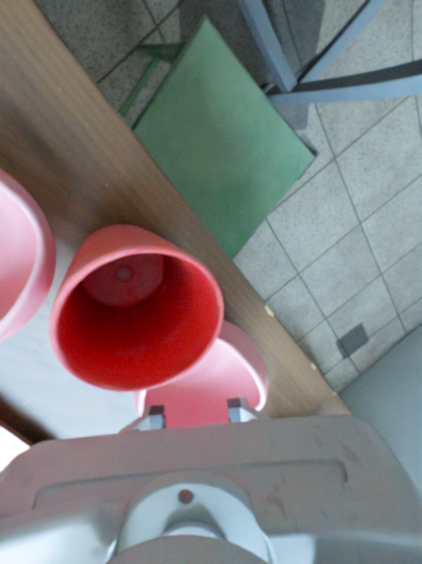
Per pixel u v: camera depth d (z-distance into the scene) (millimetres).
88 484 172
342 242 1337
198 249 312
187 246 307
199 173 591
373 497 145
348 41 807
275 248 1240
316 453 171
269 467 168
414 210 1391
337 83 682
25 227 243
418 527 137
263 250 1226
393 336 1711
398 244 1445
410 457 1463
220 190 618
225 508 144
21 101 224
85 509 139
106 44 823
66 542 137
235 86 552
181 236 301
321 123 1095
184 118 546
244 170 618
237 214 651
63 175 249
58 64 223
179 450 184
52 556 138
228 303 351
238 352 283
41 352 303
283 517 139
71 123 238
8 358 295
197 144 570
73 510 140
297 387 450
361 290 1493
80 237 272
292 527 136
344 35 799
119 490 165
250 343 303
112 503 150
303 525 136
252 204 653
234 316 362
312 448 175
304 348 1530
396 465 162
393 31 1053
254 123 588
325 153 1143
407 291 1597
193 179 592
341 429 188
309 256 1311
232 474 166
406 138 1227
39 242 202
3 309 248
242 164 611
